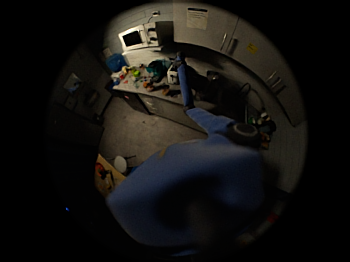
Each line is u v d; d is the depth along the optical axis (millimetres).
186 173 81
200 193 78
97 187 730
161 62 728
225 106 1031
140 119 1776
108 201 70
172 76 750
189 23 161
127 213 60
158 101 1058
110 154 1593
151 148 1632
